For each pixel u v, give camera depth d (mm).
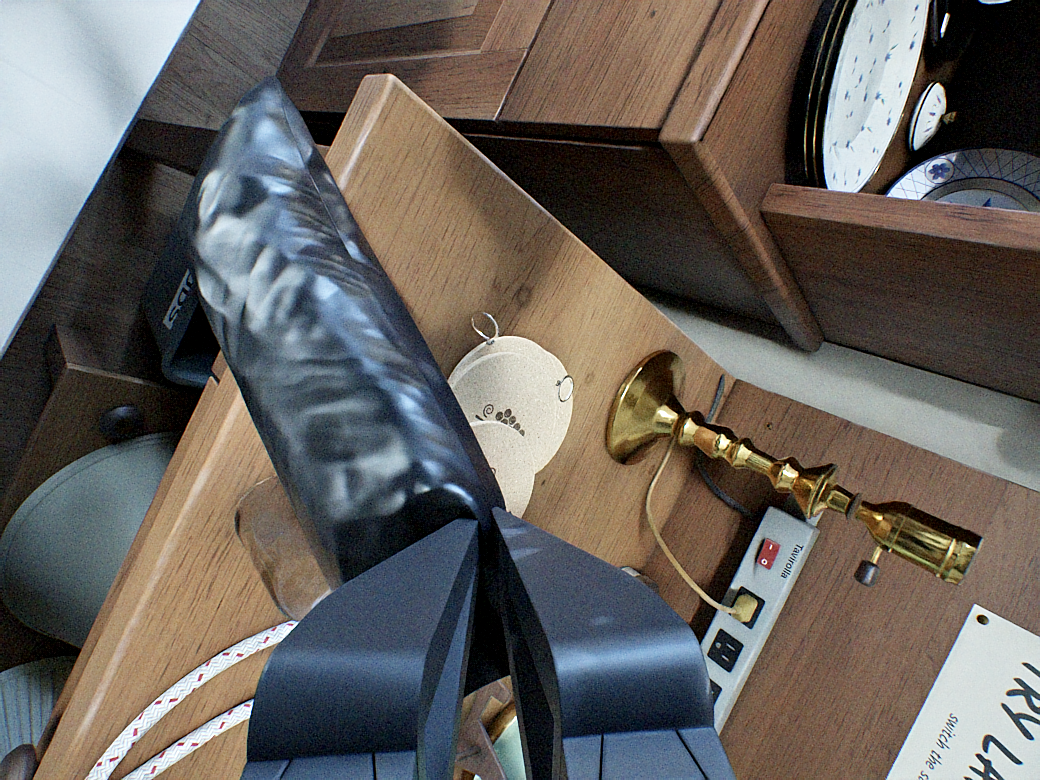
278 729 60
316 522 147
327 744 60
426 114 258
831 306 501
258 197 176
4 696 724
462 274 307
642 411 476
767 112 345
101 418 711
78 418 700
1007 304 348
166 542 246
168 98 804
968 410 524
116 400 723
